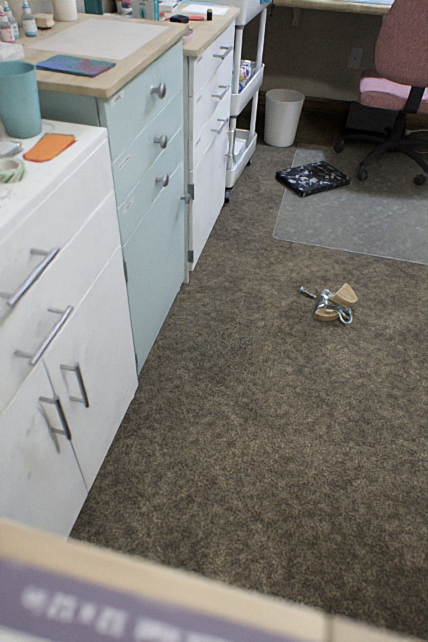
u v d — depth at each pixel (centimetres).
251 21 281.2
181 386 140.0
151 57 94.2
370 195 228.5
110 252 93.4
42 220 66.7
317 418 133.4
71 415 90.5
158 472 119.9
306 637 19.4
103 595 20.2
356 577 103.4
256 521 111.6
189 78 124.5
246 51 293.0
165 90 100.8
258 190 228.3
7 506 73.1
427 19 185.4
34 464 79.3
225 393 138.7
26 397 72.2
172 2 149.3
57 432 82.7
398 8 187.0
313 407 136.1
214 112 154.8
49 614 19.6
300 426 131.2
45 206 66.7
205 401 136.3
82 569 21.0
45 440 81.6
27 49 92.9
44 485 84.8
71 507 100.2
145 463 121.5
